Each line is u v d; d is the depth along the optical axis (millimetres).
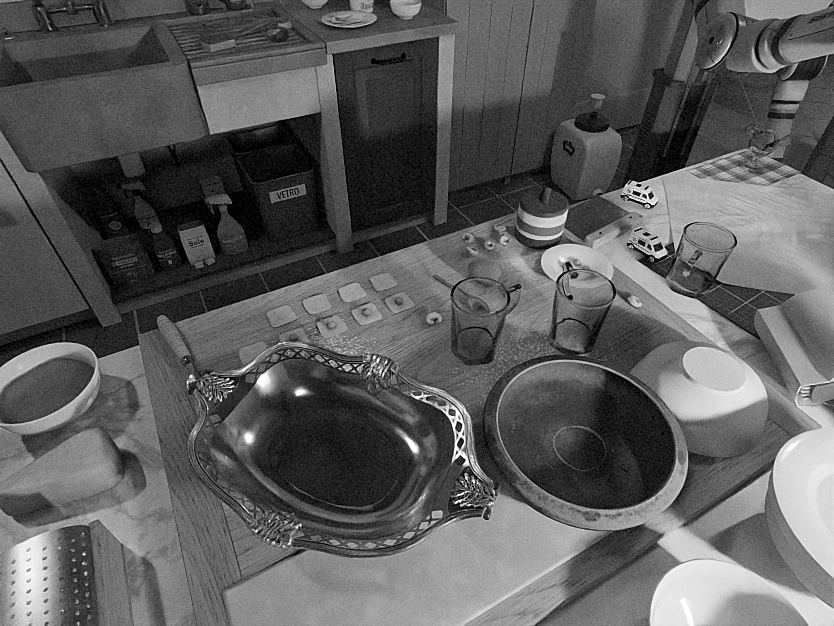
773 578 549
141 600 533
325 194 2229
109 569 506
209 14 1972
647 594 538
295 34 1850
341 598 512
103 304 1956
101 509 603
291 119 2332
